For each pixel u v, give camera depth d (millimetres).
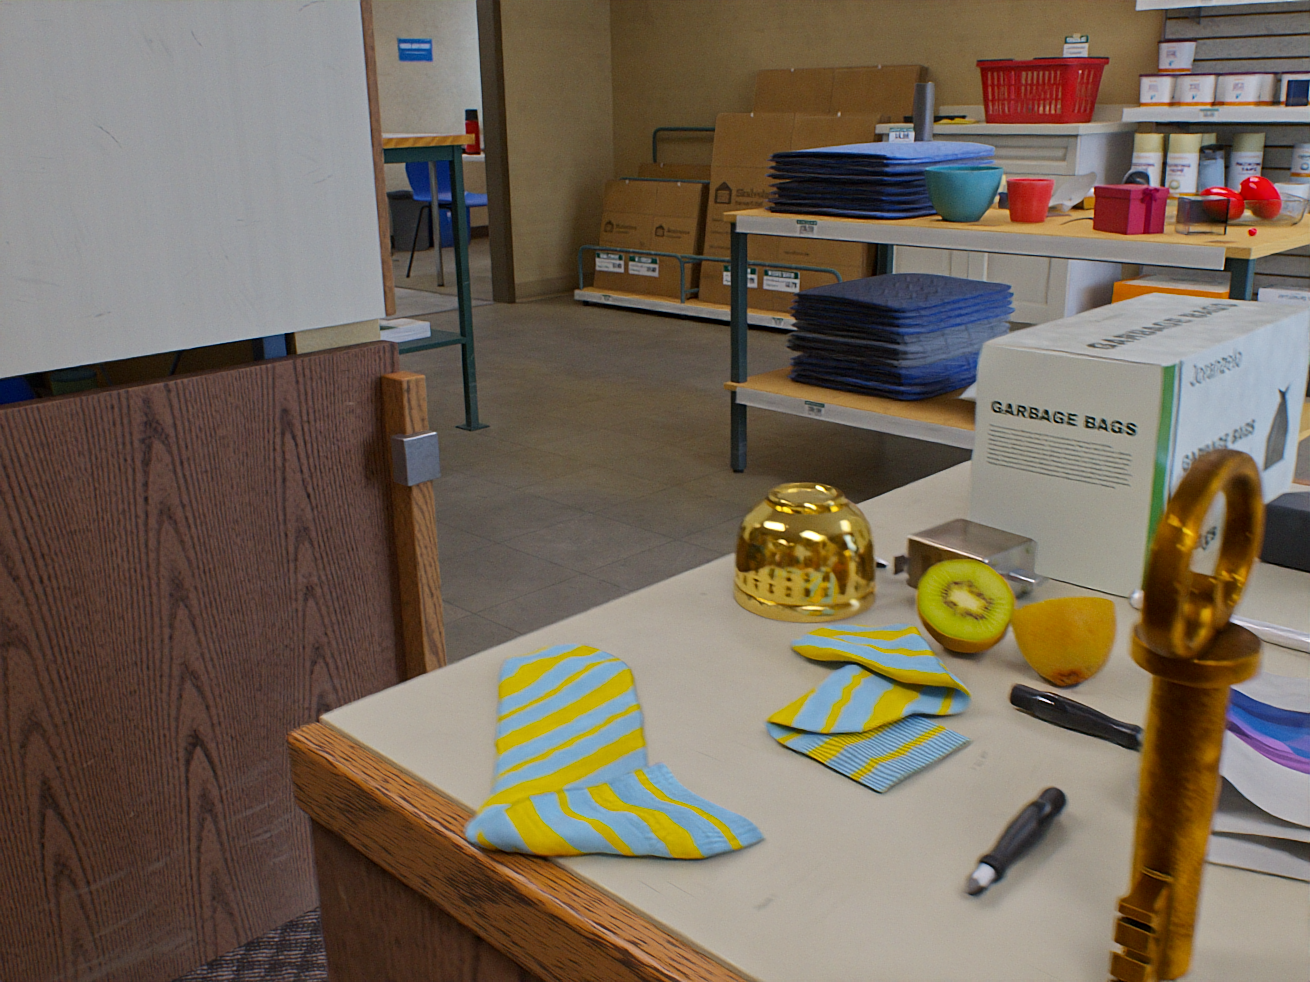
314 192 1445
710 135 6363
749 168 5714
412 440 1533
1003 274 4883
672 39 6394
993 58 5194
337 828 511
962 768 487
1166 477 632
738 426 3469
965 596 577
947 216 2951
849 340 3266
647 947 388
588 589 2706
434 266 8104
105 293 1298
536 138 6477
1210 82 4337
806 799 468
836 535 619
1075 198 3183
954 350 3253
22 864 1352
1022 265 4817
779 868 426
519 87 6334
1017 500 675
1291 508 675
